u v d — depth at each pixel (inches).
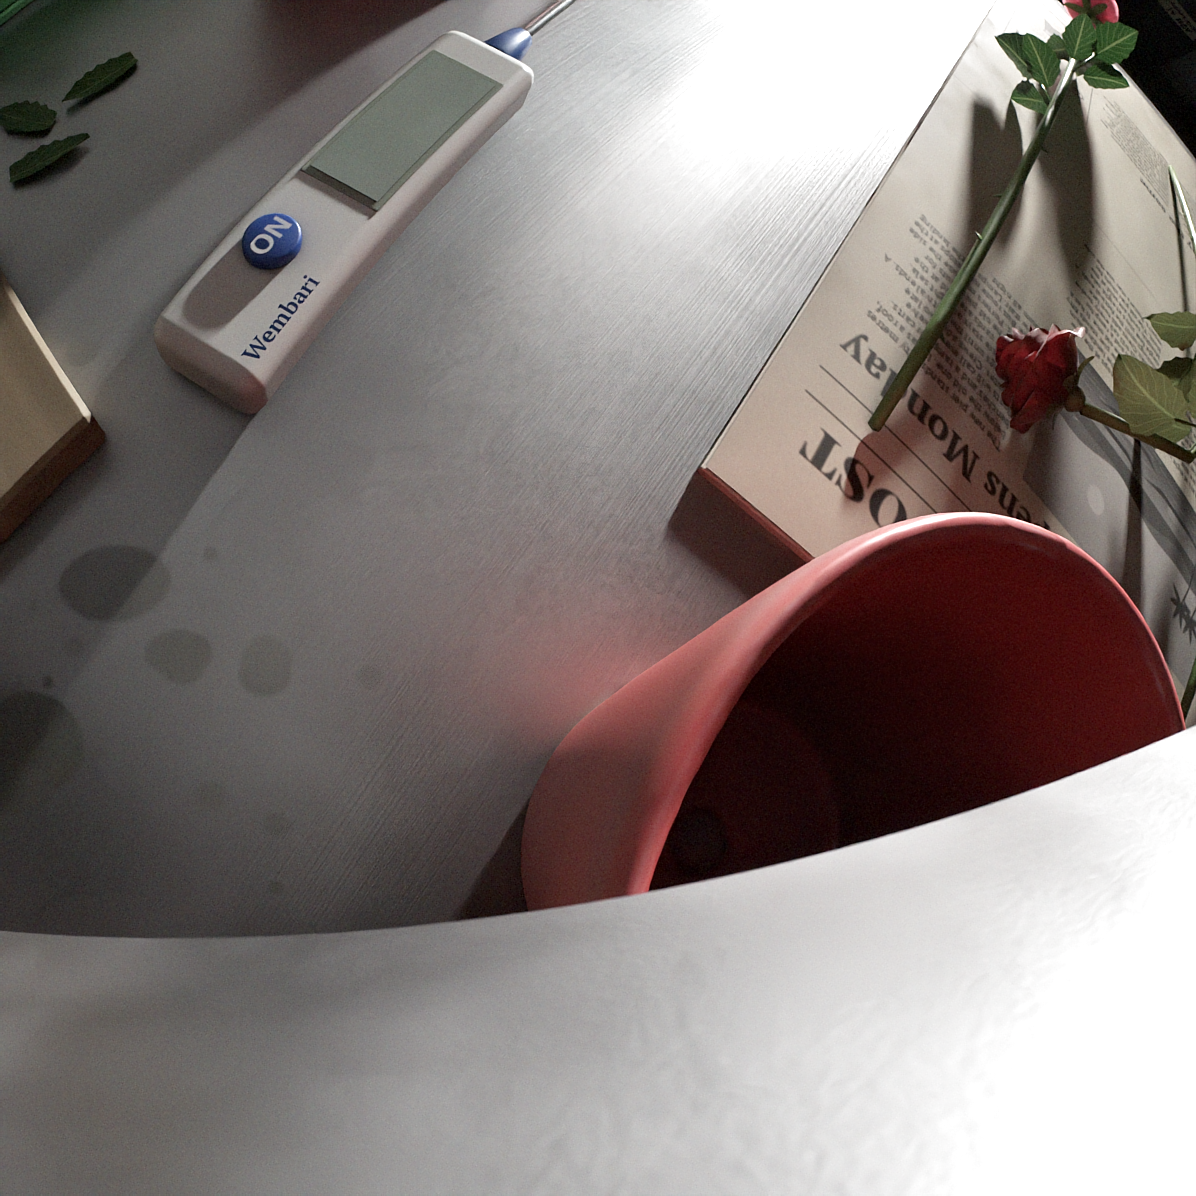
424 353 6.68
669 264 7.65
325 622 6.10
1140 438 7.81
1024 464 8.85
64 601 5.36
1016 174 8.85
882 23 10.01
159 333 5.31
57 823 5.07
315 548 6.16
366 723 6.10
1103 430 9.67
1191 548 10.25
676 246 7.72
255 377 5.53
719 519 7.39
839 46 9.42
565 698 6.66
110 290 5.76
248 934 5.49
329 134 5.95
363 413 6.43
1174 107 41.69
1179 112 41.94
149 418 5.80
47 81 5.59
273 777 5.78
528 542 6.75
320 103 6.66
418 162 6.14
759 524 7.52
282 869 5.69
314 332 6.05
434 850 6.12
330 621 6.12
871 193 8.90
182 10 6.23
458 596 6.49
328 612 6.12
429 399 6.64
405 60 7.05
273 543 6.04
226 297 5.47
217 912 5.44
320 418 6.31
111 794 5.29
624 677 6.86
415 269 6.76
